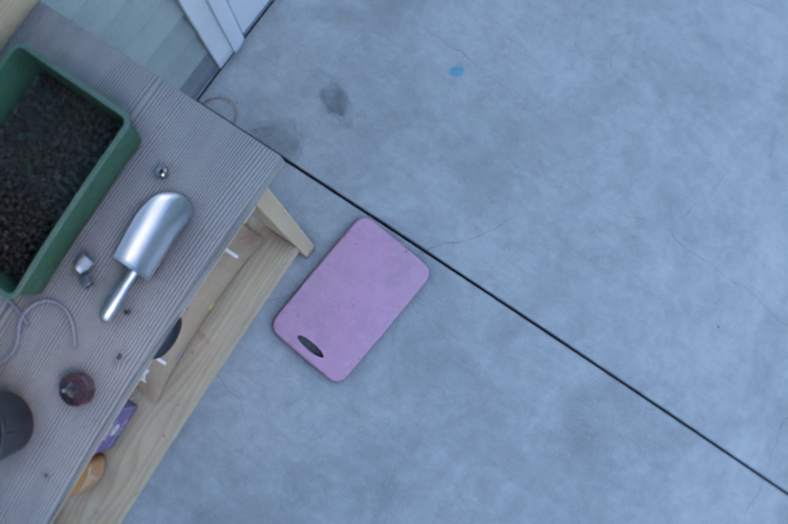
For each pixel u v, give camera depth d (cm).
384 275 181.1
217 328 160.0
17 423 88.3
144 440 156.8
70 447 94.1
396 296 180.5
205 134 99.6
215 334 159.9
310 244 175.7
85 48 101.1
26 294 91.9
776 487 179.5
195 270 97.3
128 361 95.7
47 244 88.5
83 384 92.7
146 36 148.2
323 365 178.3
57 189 97.7
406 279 181.0
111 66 100.7
